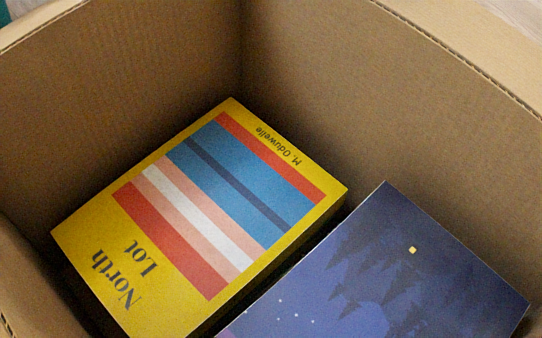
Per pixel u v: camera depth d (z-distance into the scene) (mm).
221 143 465
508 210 319
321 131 469
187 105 490
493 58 297
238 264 393
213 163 451
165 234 407
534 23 818
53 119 362
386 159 411
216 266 391
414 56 312
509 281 360
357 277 325
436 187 377
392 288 319
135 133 456
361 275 325
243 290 388
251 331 302
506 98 267
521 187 296
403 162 394
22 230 413
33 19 343
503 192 314
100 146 429
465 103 299
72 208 454
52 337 241
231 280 384
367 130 408
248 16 445
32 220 417
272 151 460
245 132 473
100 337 436
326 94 425
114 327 470
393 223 349
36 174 385
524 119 263
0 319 181
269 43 446
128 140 455
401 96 348
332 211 444
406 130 367
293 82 456
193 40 429
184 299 373
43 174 392
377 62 347
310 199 430
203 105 510
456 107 308
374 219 352
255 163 452
